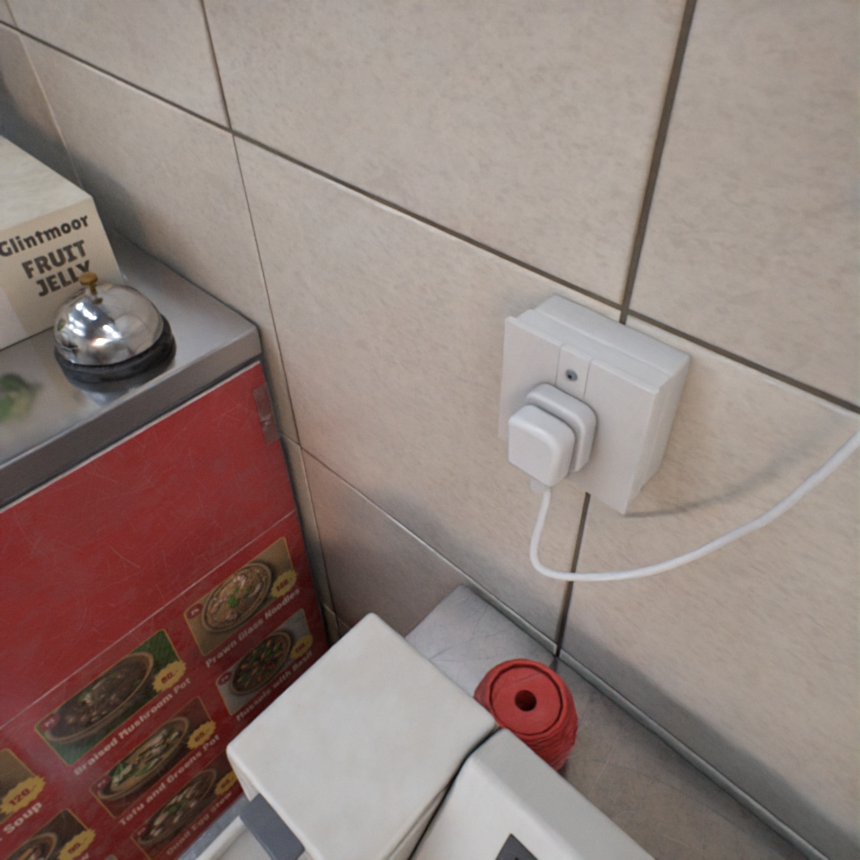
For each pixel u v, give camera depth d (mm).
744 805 475
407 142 373
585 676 535
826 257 257
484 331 408
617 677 503
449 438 495
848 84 227
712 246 284
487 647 542
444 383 464
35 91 694
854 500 300
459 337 428
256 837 355
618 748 488
